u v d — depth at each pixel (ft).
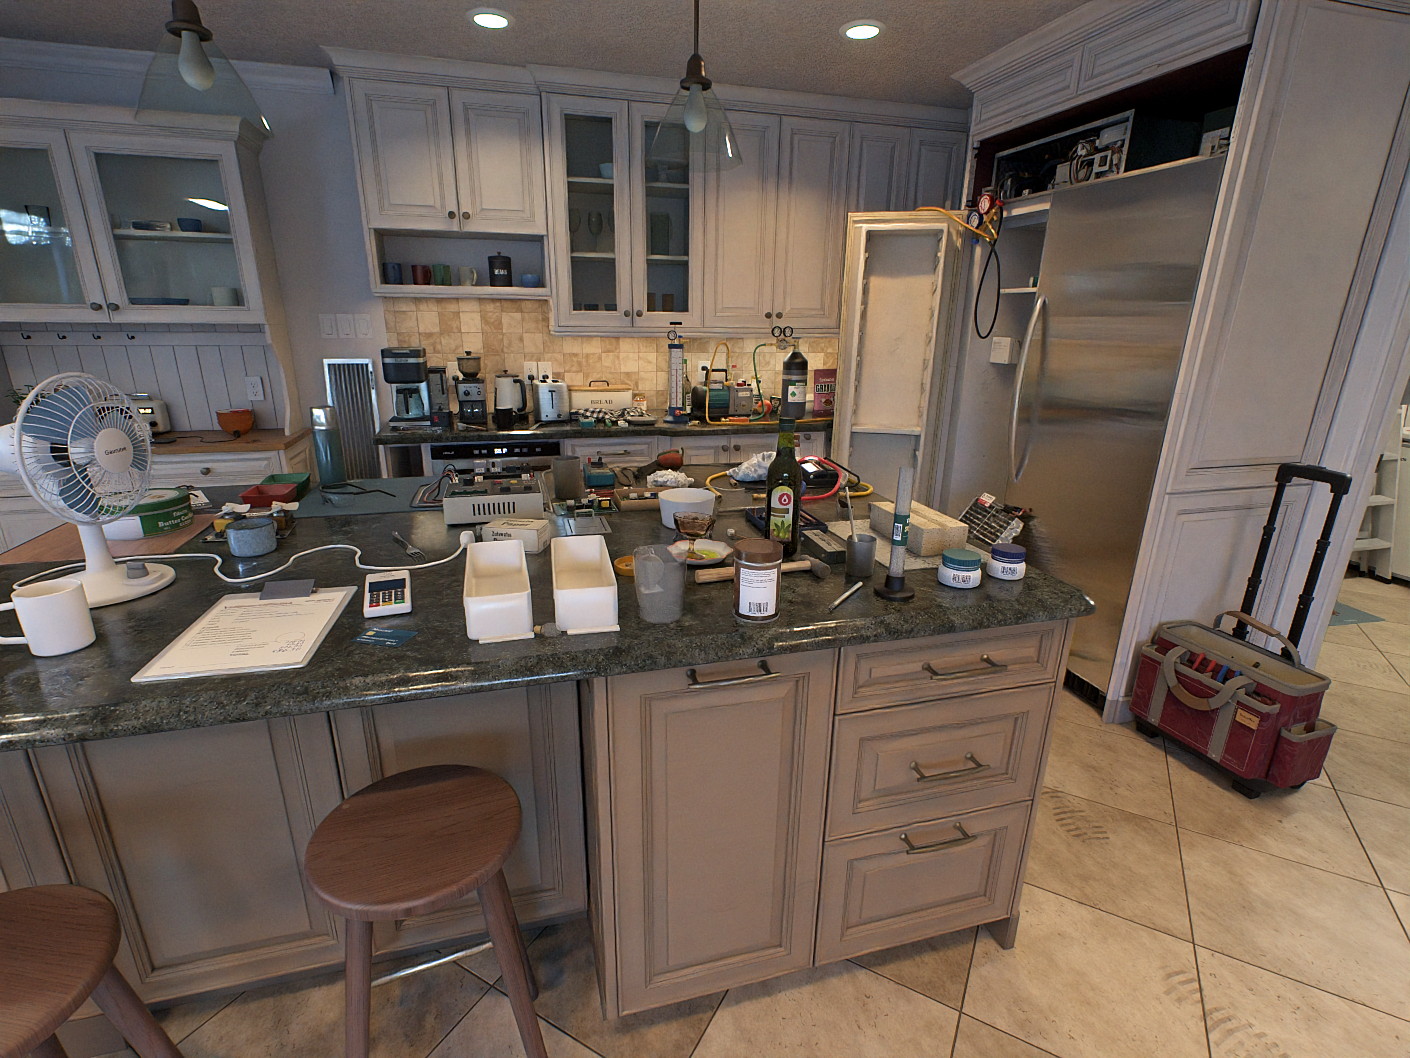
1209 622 8.160
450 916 4.868
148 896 4.224
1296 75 6.245
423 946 5.170
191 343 10.430
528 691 4.515
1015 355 10.313
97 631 3.666
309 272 10.647
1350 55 6.335
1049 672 4.517
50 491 3.655
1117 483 7.848
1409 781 7.278
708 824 4.115
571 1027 4.659
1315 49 6.217
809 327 11.906
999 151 9.937
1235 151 6.355
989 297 10.343
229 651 3.429
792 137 10.898
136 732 2.972
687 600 4.159
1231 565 7.965
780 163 10.954
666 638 3.664
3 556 4.735
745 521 5.788
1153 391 7.328
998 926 5.309
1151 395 7.354
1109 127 8.024
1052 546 8.872
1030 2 7.500
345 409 11.214
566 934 5.360
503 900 3.482
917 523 5.016
